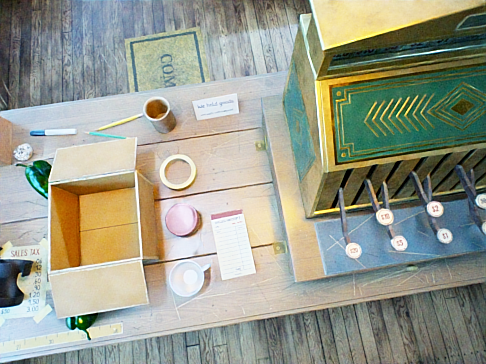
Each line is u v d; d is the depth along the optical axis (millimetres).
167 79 1959
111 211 827
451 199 698
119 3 2124
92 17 2097
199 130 889
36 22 2090
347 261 657
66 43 2046
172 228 775
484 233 558
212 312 766
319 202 600
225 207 831
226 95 842
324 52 390
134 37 2053
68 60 2013
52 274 663
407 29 371
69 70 1994
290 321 1606
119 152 752
